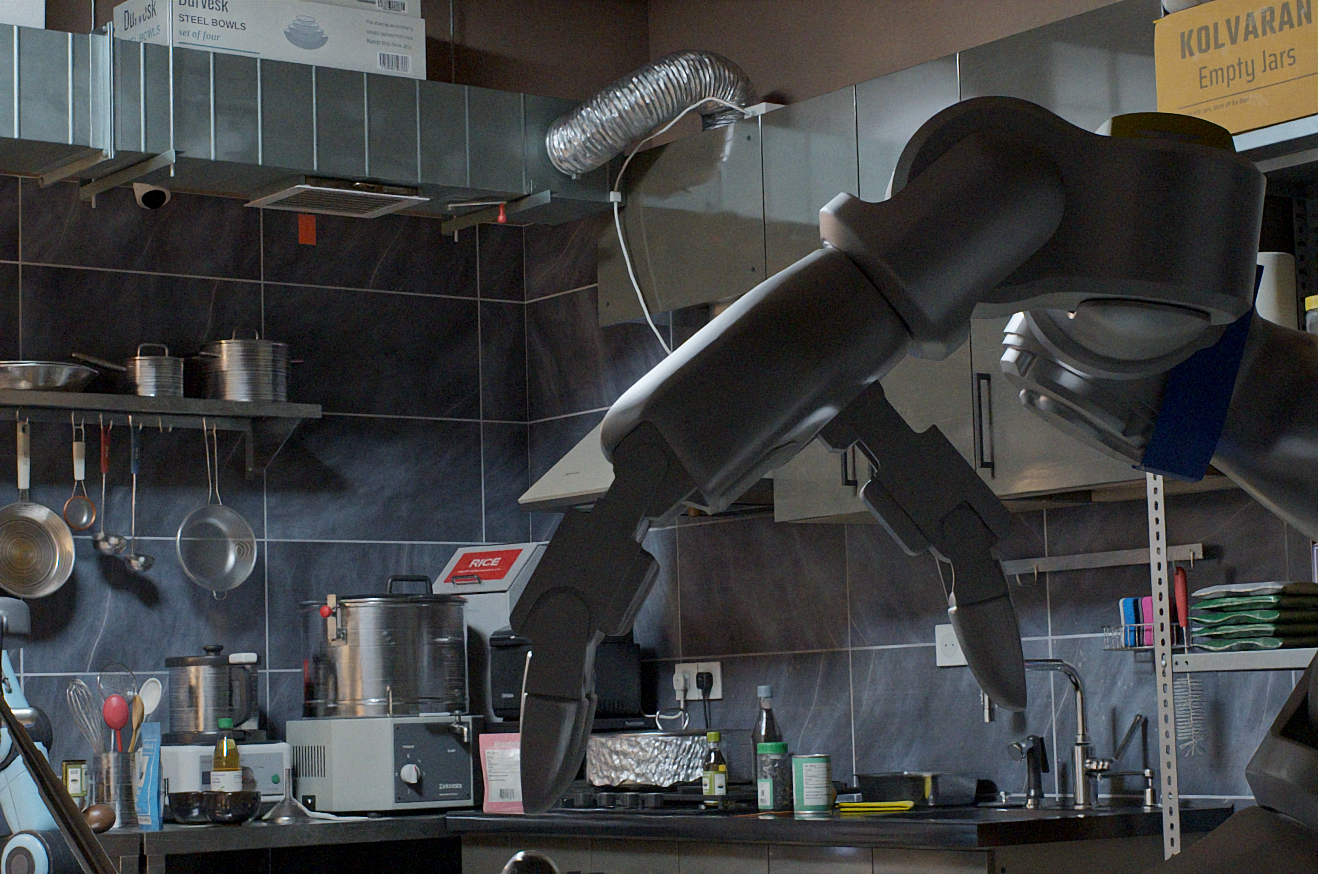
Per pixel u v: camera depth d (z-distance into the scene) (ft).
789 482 17.886
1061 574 17.342
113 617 20.057
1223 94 14.387
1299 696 1.781
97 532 20.050
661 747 18.532
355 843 20.893
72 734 19.773
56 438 19.934
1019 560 17.497
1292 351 2.882
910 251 2.368
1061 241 2.396
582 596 2.323
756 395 2.323
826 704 19.177
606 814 17.872
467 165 18.734
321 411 21.273
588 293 21.772
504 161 18.923
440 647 19.958
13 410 19.561
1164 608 14.625
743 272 18.373
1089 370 2.714
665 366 2.351
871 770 18.758
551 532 22.066
